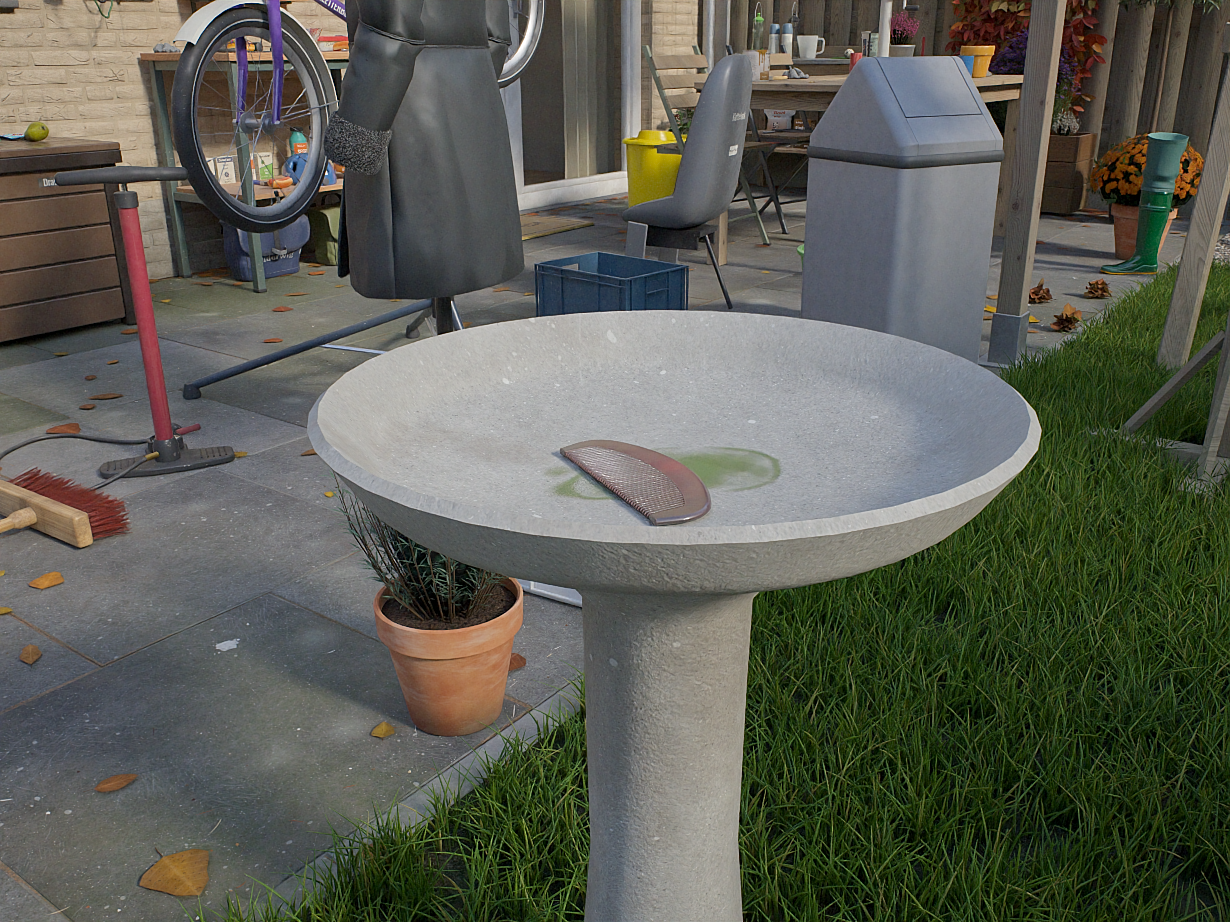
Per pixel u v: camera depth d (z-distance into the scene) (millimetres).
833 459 754
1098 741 1418
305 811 1341
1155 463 2413
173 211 4359
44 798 1367
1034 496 2224
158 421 2402
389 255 1985
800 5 6913
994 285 4254
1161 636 1695
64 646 1717
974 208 2791
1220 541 1897
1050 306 3908
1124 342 3321
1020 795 1364
